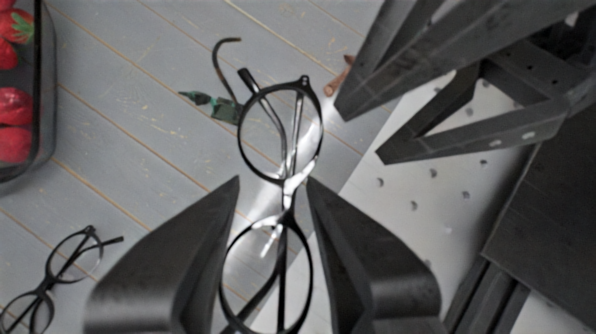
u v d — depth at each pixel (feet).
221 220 0.335
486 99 1.159
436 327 0.224
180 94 0.978
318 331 0.968
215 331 0.937
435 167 1.095
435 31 0.226
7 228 0.946
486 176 1.103
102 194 0.985
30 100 0.903
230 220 0.391
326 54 1.133
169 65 1.081
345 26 1.160
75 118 1.023
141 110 1.044
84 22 1.086
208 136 1.045
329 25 1.156
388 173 1.078
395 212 1.055
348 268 0.273
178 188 1.006
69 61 1.057
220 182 1.019
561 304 0.888
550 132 0.382
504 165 1.116
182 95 1.064
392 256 0.255
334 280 0.341
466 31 0.207
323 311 0.979
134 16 1.104
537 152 0.970
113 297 0.198
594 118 1.007
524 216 0.928
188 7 1.126
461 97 0.434
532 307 1.030
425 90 1.147
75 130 1.016
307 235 1.009
